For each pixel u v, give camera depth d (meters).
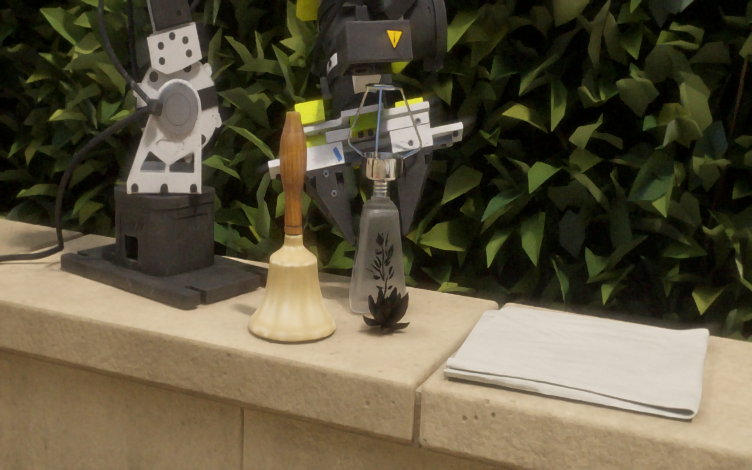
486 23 1.225
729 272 1.267
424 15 1.061
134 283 1.009
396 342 0.906
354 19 1.048
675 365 0.845
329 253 1.330
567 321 0.961
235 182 1.547
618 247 1.183
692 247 1.156
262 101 1.333
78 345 0.950
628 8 1.161
